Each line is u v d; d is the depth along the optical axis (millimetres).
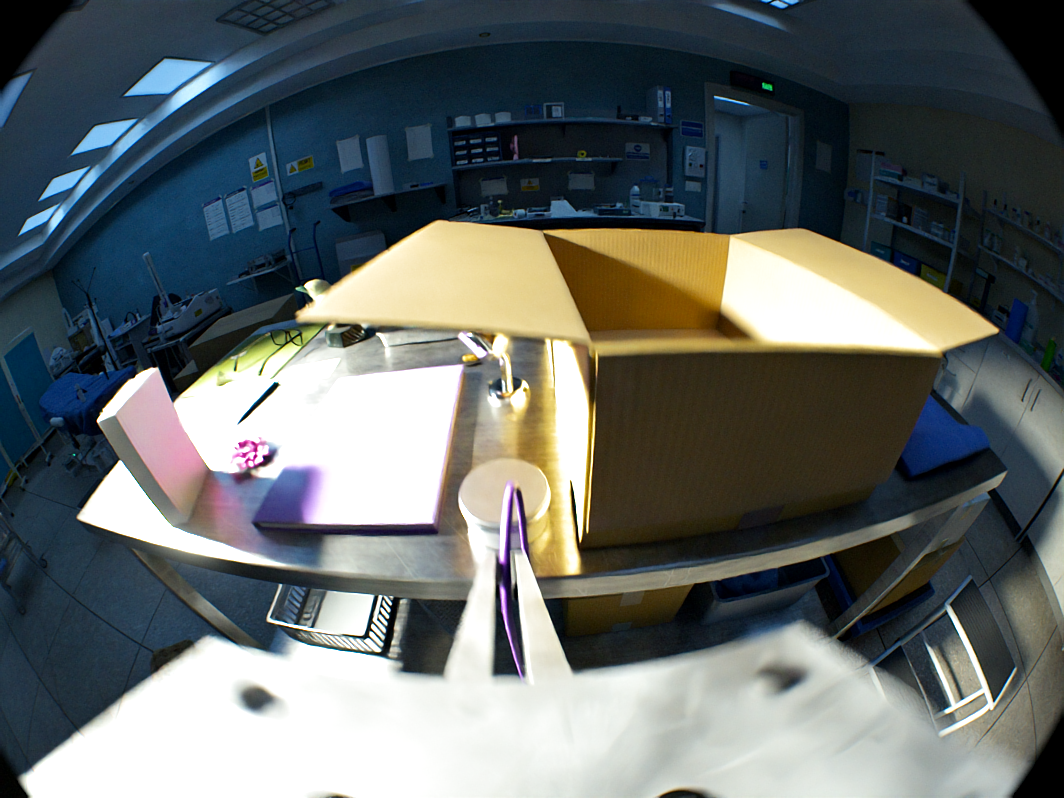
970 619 377
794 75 1732
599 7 1501
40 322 2330
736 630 782
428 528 342
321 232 2917
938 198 1158
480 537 321
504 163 2412
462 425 475
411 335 684
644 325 666
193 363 1818
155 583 1143
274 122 2197
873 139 1734
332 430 458
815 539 284
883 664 561
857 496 296
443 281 261
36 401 1806
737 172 4706
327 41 1566
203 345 1621
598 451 239
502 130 2432
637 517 278
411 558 318
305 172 2550
